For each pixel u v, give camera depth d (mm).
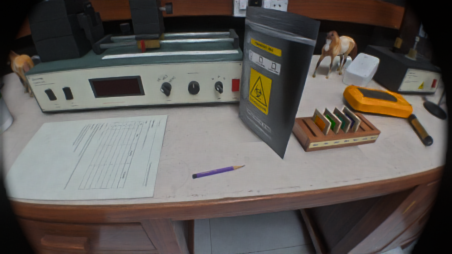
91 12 422
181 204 271
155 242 396
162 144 365
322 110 466
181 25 728
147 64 392
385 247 726
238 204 281
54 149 345
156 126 406
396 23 691
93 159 329
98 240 382
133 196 276
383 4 644
